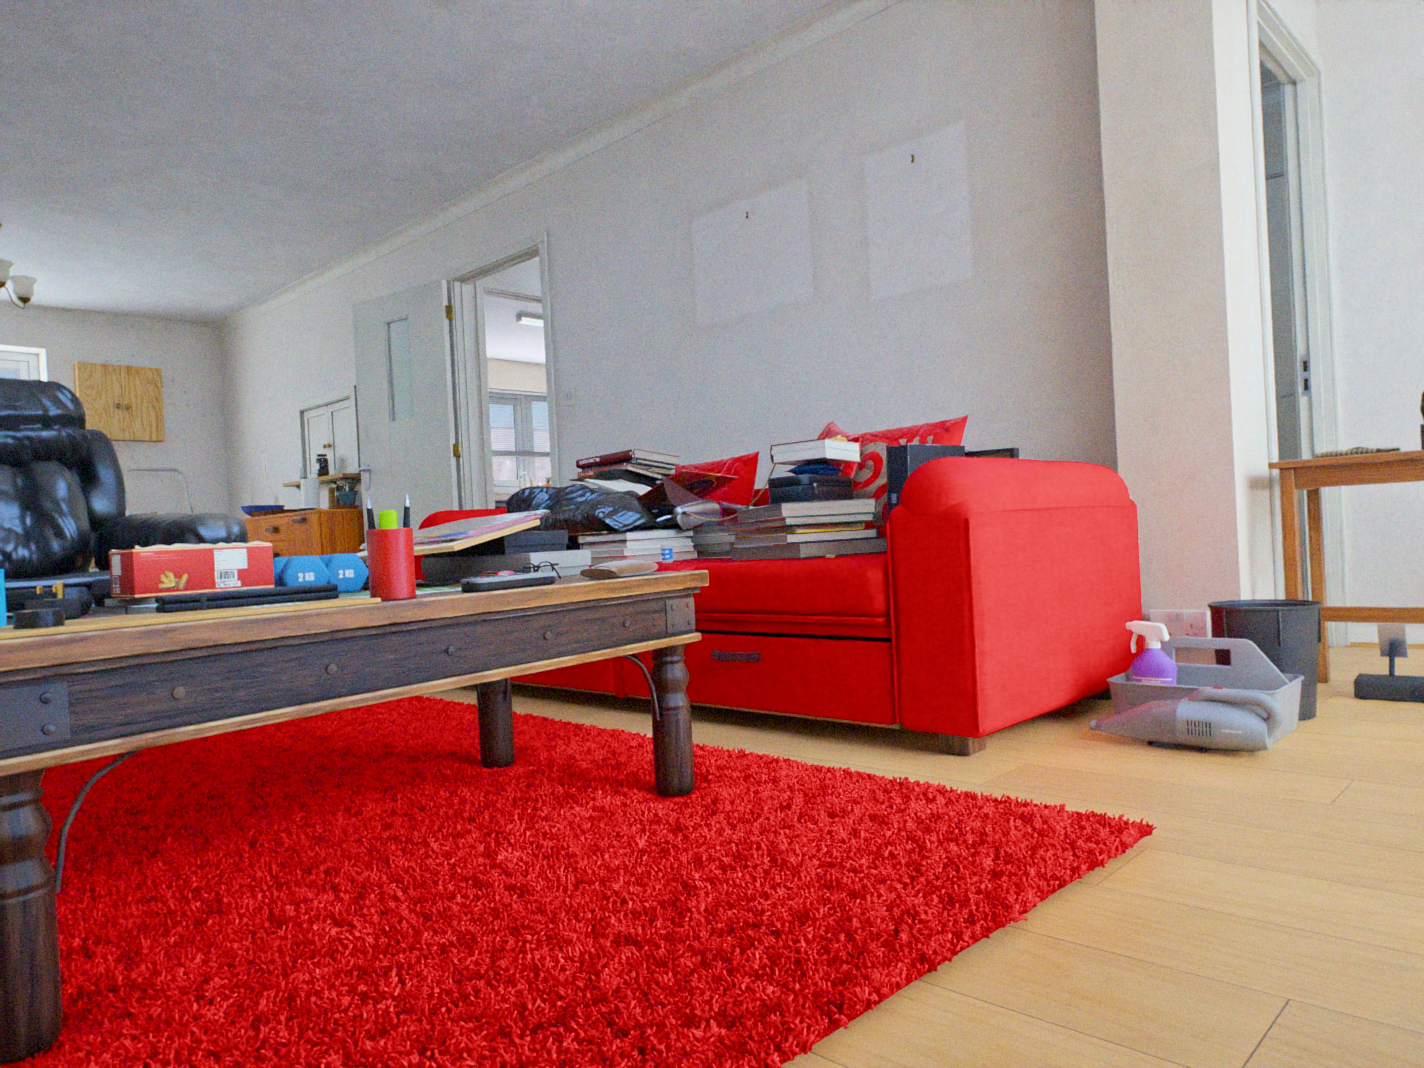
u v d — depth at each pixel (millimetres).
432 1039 926
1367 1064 864
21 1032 960
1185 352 2607
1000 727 2050
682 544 2968
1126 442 2724
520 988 1032
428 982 1056
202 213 5267
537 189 4846
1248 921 1175
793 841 1474
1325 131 3372
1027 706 2127
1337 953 1080
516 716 2662
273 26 3452
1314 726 2190
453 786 1935
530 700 3129
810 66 3647
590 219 4571
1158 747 2070
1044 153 3033
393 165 4748
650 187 4278
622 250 4423
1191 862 1382
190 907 1336
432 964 1113
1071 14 2957
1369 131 3302
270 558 1488
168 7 3301
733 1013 954
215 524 2915
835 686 2246
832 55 3576
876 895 1246
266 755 2314
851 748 2210
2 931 954
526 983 1049
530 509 3082
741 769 1937
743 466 3436
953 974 1077
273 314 7109
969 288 3230
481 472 5565
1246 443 2618
